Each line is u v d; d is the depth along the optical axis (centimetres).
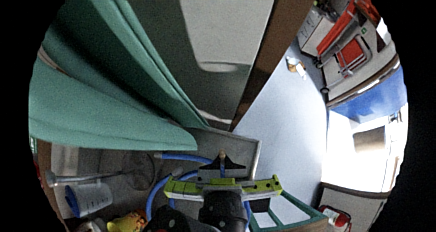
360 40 53.0
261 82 10.6
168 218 6.0
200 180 15.3
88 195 21.2
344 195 55.1
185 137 12.2
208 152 30.7
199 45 8.0
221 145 31.2
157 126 6.2
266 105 128.8
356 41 58.1
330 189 77.3
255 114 126.1
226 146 31.1
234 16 5.0
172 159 30.3
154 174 28.5
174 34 7.2
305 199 92.1
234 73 10.3
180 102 7.7
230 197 12.0
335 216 45.3
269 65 8.1
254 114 126.1
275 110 126.6
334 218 44.6
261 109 127.6
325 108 124.5
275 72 142.8
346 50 77.7
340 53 84.9
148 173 27.9
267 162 109.9
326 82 128.7
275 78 139.8
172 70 12.6
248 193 13.7
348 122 115.6
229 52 8.0
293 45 161.3
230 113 22.8
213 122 37.2
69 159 17.0
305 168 104.1
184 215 5.8
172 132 8.4
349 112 103.4
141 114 5.2
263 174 106.3
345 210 43.7
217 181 13.8
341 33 75.3
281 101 129.7
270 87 135.8
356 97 74.7
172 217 5.9
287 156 110.2
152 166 28.9
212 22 5.8
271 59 7.4
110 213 23.3
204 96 18.0
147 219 21.2
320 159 105.1
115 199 25.5
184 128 33.0
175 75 13.6
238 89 13.0
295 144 113.5
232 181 13.7
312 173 101.2
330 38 92.2
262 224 87.9
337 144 108.0
